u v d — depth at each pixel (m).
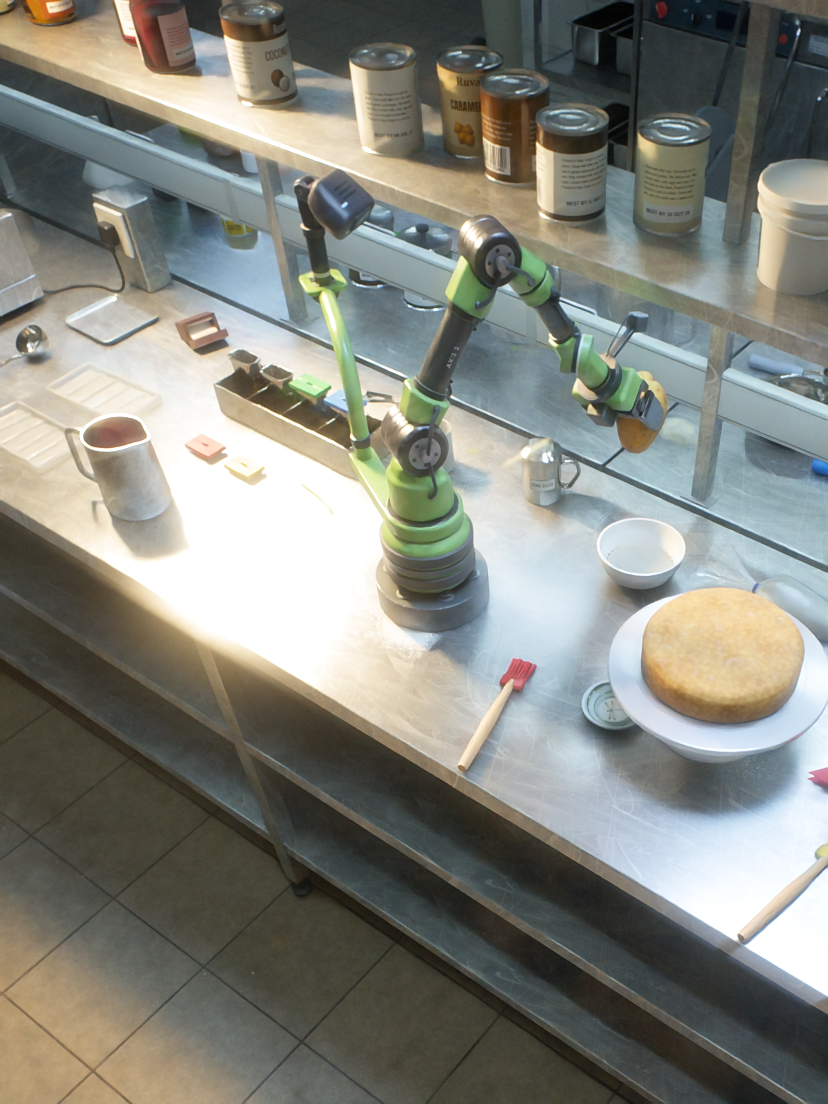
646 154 1.398
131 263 2.152
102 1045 2.143
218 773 2.293
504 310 1.783
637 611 1.635
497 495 1.802
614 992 1.994
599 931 1.693
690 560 1.710
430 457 1.399
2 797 2.517
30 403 1.938
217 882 2.385
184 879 2.388
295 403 1.866
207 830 2.471
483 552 1.712
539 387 2.005
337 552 1.704
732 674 1.332
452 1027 2.183
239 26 1.613
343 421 1.784
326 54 5.441
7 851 2.424
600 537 1.643
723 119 3.319
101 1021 2.175
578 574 1.684
